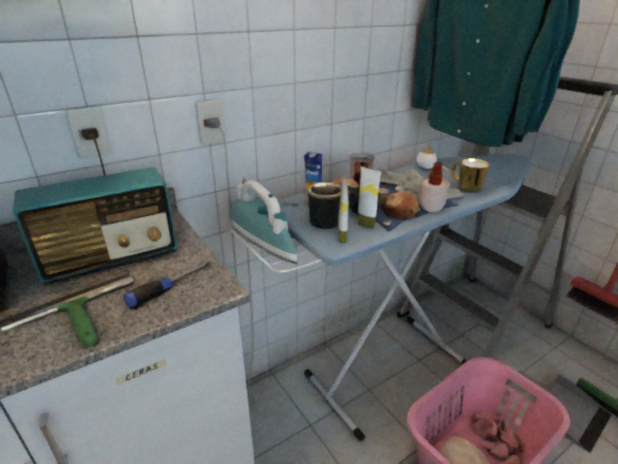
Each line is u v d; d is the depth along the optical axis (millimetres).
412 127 1674
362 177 1095
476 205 1280
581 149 1490
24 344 759
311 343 1922
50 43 914
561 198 1541
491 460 1473
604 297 1757
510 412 1648
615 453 1502
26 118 949
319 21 1249
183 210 1268
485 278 2364
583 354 1917
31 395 732
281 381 1774
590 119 1694
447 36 1360
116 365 804
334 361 1872
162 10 1007
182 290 900
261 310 1644
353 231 1130
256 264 1526
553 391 1733
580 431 1573
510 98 1230
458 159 1631
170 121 1131
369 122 1534
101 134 1043
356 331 2040
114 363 800
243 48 1156
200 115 1162
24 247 1043
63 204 851
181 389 928
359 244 1071
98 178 953
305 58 1276
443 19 1351
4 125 932
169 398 920
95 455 872
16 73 904
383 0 1342
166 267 975
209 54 1112
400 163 1728
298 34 1229
